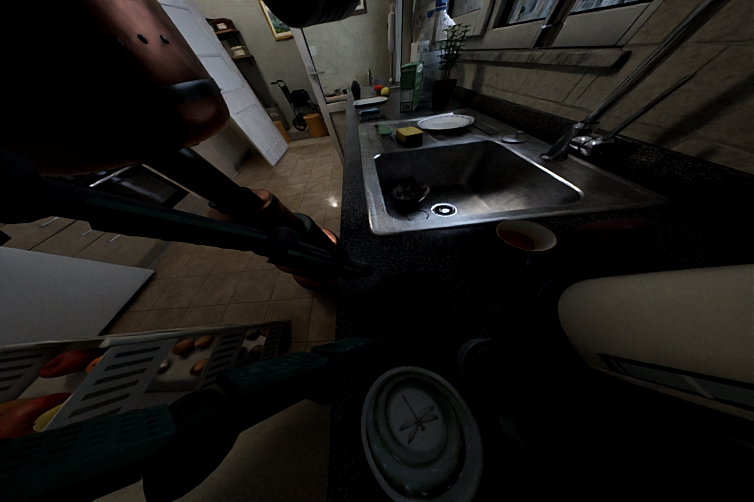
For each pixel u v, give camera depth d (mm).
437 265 230
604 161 332
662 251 205
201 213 1934
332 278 947
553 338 153
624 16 304
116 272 1165
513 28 507
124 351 382
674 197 257
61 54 145
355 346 84
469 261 228
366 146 540
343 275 122
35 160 181
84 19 146
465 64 707
